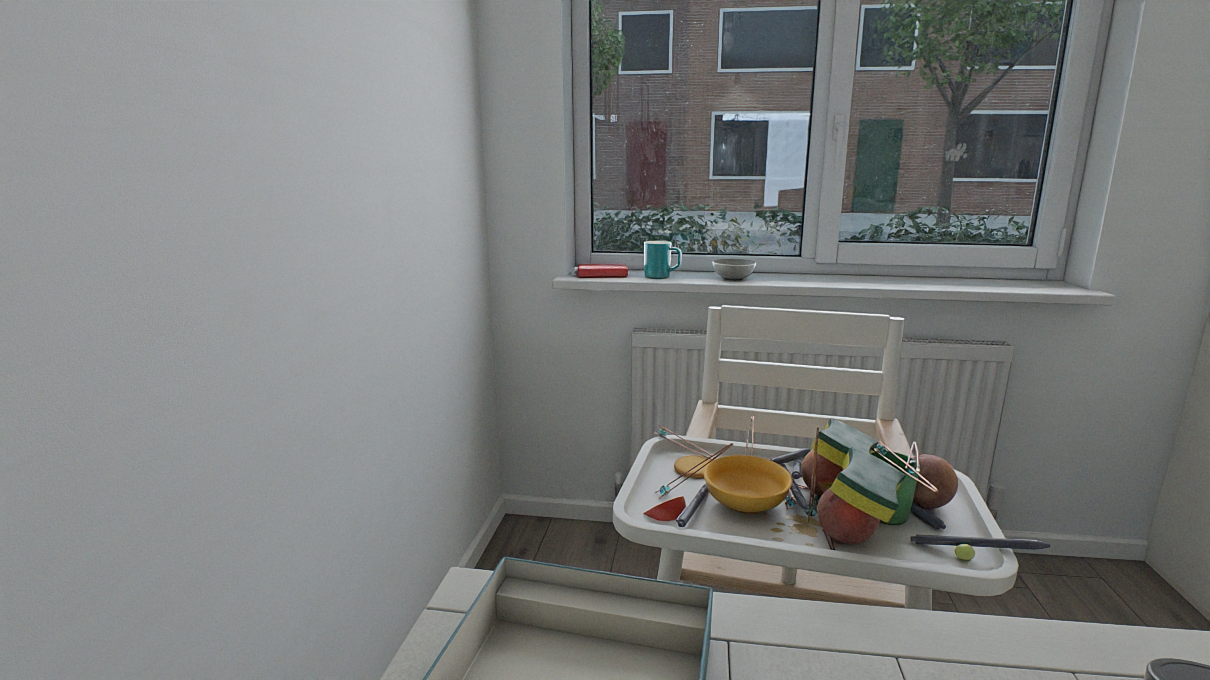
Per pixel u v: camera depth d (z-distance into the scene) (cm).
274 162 94.6
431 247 151.9
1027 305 173.2
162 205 74.8
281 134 95.9
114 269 68.8
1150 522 184.7
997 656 54.4
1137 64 153.3
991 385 172.0
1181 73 152.3
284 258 97.9
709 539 72.2
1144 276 166.5
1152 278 166.3
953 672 52.8
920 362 173.2
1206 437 165.4
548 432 206.7
